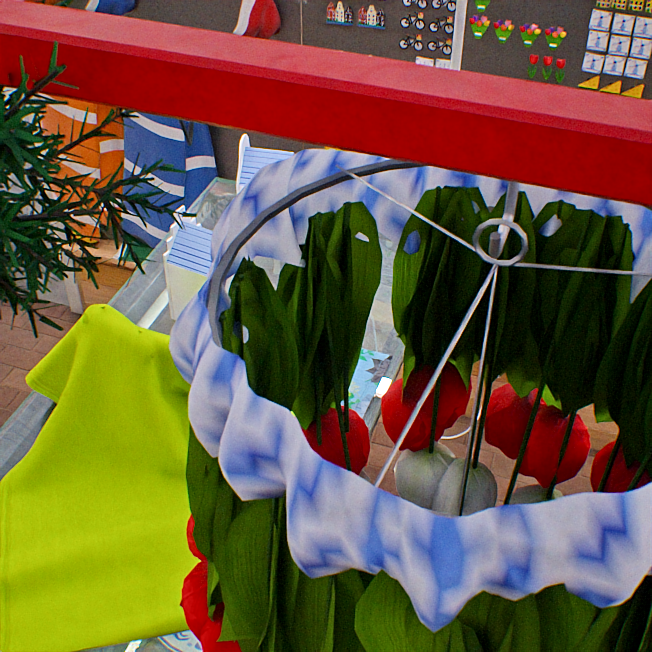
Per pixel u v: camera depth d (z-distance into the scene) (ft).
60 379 3.319
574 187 1.528
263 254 2.143
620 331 2.179
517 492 2.766
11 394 11.876
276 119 1.646
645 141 1.441
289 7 9.113
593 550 1.357
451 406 2.696
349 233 2.231
